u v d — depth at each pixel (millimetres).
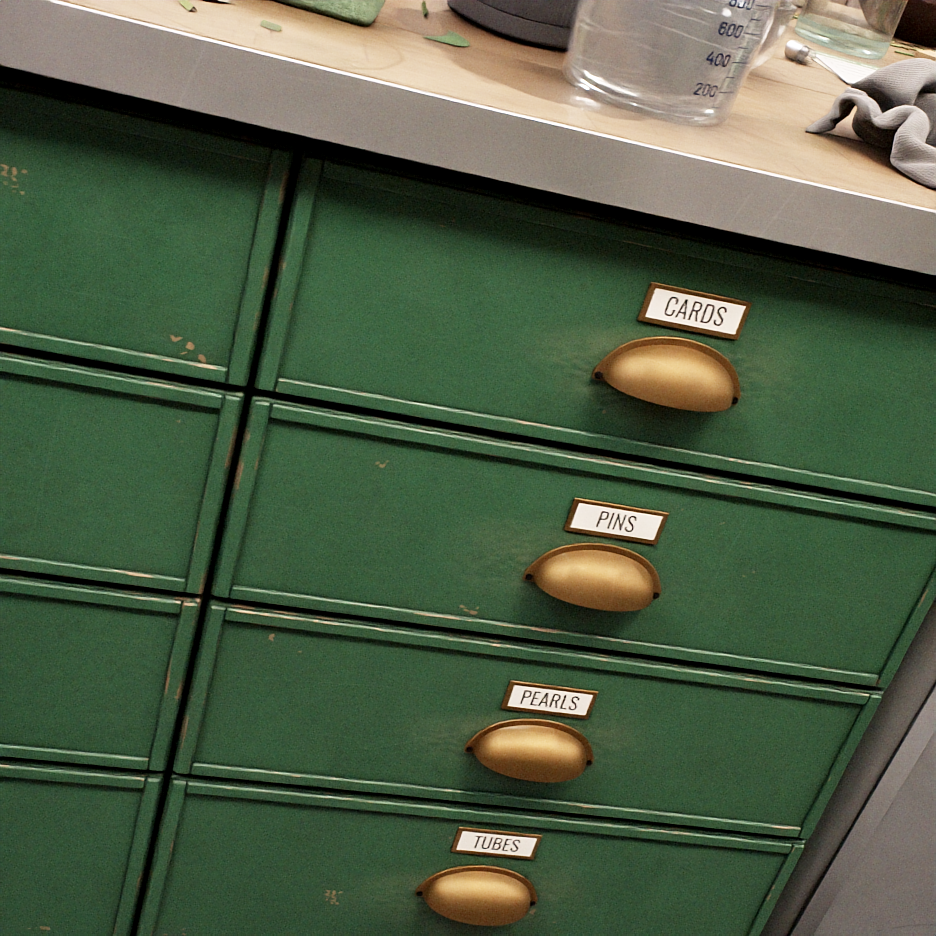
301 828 1022
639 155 760
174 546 879
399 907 1079
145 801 983
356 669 951
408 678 961
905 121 883
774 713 1025
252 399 833
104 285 783
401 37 837
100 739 953
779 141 864
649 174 766
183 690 965
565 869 1082
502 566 922
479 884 1059
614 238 806
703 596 958
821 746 1049
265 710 959
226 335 809
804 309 851
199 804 996
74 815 985
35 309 785
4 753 943
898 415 901
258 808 1005
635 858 1086
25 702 928
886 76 941
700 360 847
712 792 1060
